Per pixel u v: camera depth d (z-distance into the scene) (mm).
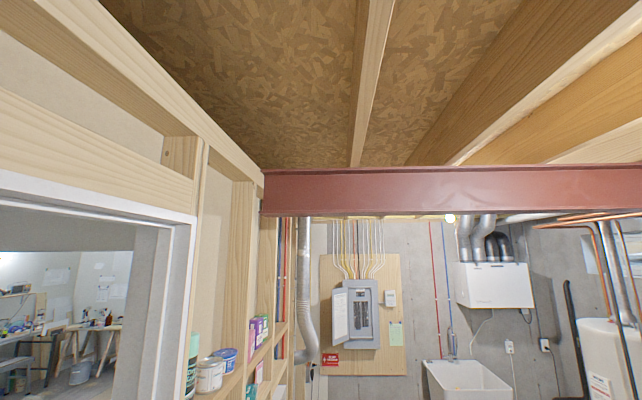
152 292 539
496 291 2497
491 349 2695
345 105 1076
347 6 642
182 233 574
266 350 1195
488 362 2670
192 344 633
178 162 630
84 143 354
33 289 4310
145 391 501
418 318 2775
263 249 1399
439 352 2701
